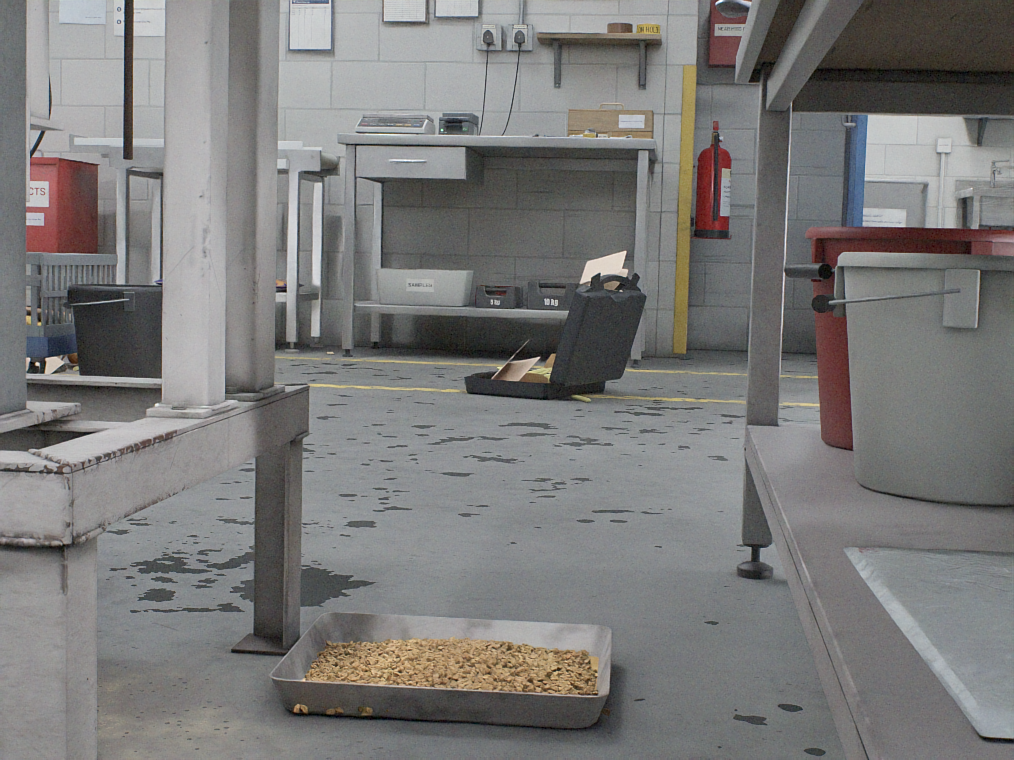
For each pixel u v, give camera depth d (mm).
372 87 5955
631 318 4221
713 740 1213
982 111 1761
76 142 5671
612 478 2639
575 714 1221
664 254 5863
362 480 2537
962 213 9228
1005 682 690
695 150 6402
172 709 1255
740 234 6408
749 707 1306
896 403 1273
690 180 5822
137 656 1413
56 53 6111
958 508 1234
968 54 1666
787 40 1442
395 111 5951
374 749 1169
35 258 3740
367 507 2271
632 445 3111
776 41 1612
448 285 5518
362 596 1686
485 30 5832
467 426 3371
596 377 4160
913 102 1770
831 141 6325
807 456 1541
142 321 3645
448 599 1683
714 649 1498
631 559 1934
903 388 1265
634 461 2867
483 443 3077
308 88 5989
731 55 6230
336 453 2864
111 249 6153
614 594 1731
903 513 1202
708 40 6355
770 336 1808
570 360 3976
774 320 1806
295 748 1166
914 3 1352
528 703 1221
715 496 2469
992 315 1218
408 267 6000
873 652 768
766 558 1964
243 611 1600
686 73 5788
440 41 5904
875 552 997
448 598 1688
